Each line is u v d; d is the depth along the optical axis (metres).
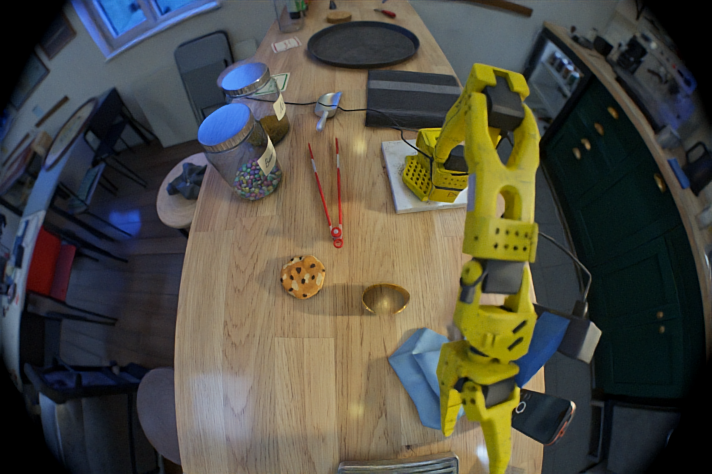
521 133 0.161
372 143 0.464
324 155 0.457
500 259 0.155
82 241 1.152
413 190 0.394
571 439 0.846
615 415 0.668
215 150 0.296
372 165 0.443
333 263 0.376
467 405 0.143
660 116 0.529
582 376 1.000
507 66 1.448
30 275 0.564
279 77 0.574
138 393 0.506
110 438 0.543
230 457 0.260
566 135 1.204
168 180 0.805
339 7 0.803
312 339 0.335
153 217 1.543
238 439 0.274
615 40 0.803
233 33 1.190
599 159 0.967
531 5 0.933
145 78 1.258
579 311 0.158
